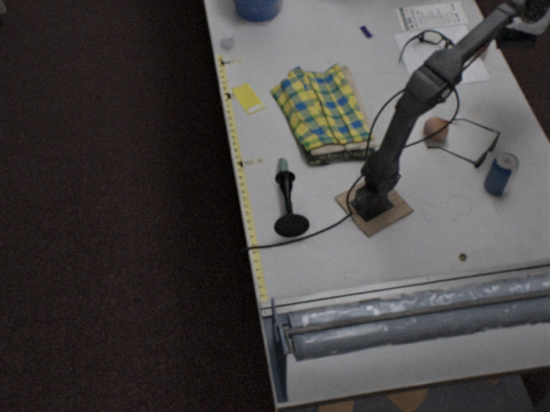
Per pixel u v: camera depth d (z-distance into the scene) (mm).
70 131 3220
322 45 2215
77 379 2517
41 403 2471
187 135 3194
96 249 2839
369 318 1404
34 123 3252
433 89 1520
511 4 1513
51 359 2565
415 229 1797
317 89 2051
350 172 1911
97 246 2847
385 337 1425
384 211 1814
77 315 2666
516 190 1863
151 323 2638
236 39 2240
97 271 2777
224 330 2614
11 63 3489
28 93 3367
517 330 1629
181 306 2677
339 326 1399
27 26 3649
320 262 1744
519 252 1751
